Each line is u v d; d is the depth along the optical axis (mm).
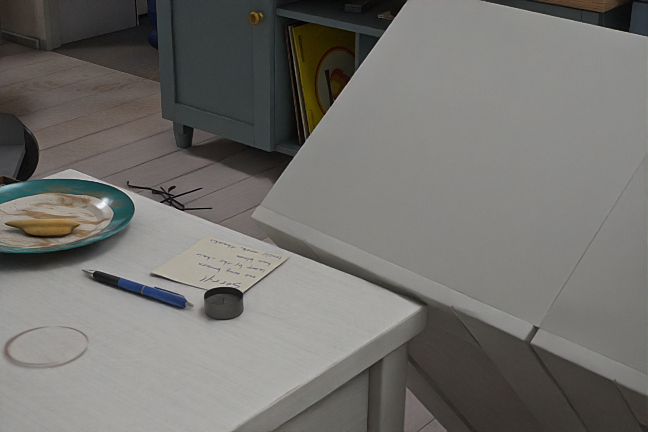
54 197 1288
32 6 3989
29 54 3976
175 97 3018
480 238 1088
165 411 914
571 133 1108
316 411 1036
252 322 1051
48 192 1295
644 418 983
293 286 1118
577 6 2154
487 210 1103
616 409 1013
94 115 3372
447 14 1281
